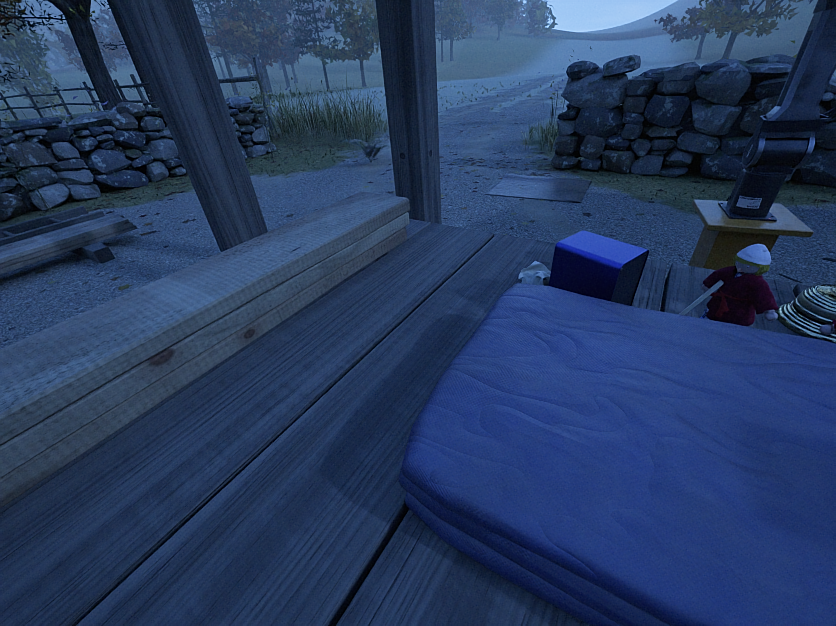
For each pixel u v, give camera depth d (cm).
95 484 33.3
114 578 26.9
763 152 67.0
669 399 27.8
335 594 25.1
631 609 19.9
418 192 142.0
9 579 27.2
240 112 475.6
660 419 26.4
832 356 30.7
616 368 31.0
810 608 17.3
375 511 29.6
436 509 25.4
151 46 44.6
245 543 28.2
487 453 25.5
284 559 27.1
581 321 36.7
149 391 39.9
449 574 25.6
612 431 25.8
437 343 46.7
